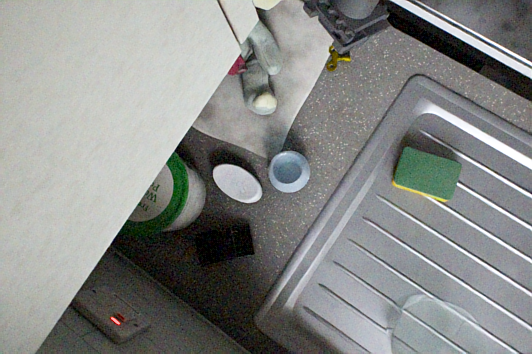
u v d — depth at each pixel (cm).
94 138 16.8
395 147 73.7
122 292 63.7
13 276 17.3
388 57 75.8
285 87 77.6
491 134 71.2
